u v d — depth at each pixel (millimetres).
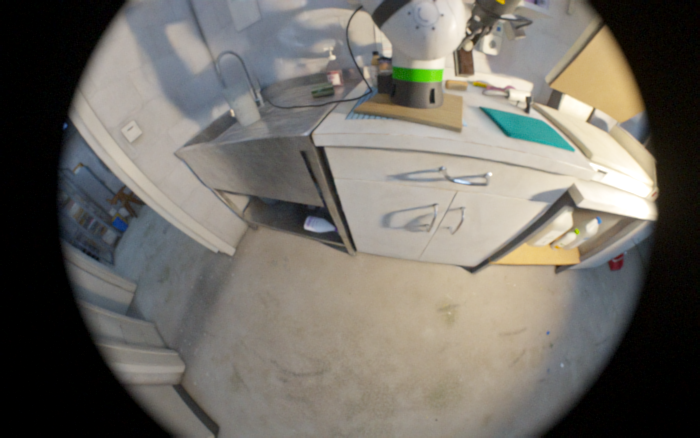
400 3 111
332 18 513
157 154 533
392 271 955
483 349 546
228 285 961
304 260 1069
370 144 335
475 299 742
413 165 389
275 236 1223
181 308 797
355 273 977
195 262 1098
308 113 468
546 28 240
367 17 490
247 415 374
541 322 507
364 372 593
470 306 724
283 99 684
